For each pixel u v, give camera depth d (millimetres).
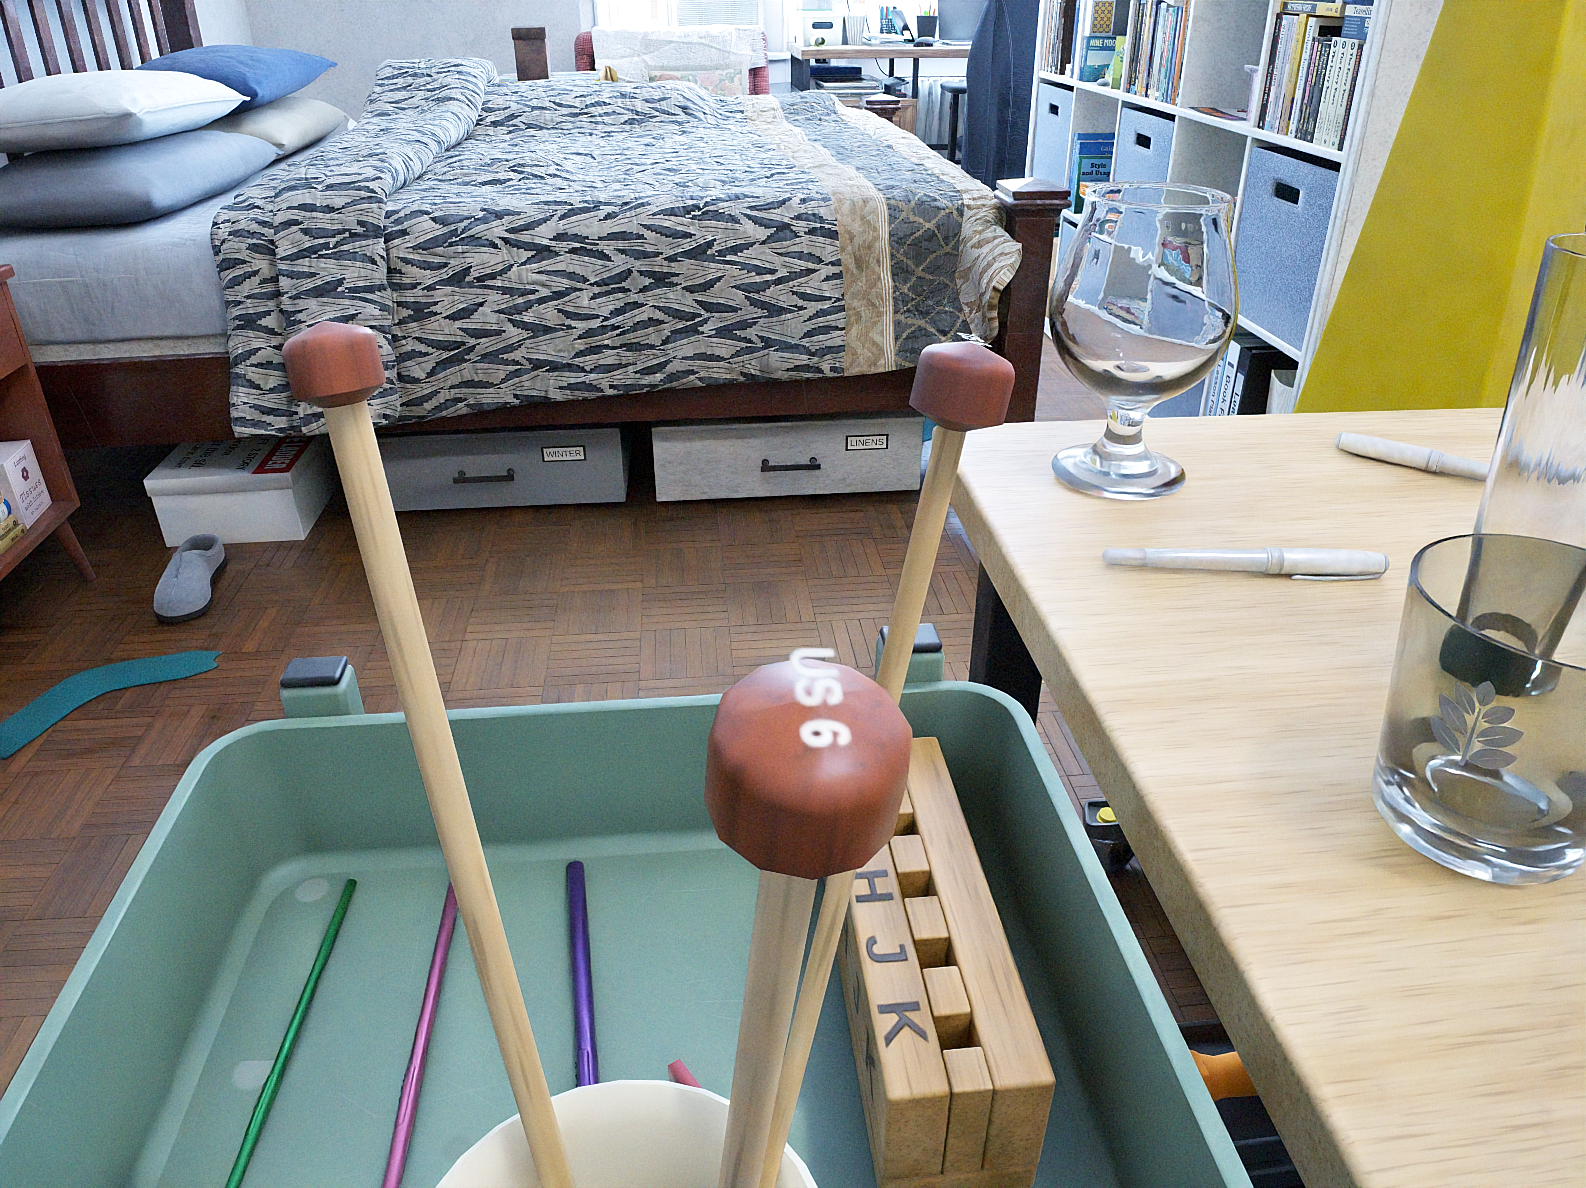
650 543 2171
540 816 419
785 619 1916
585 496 2280
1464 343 902
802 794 60
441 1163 312
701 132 2852
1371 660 457
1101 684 443
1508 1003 302
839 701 64
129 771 1554
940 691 408
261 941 385
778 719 63
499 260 1949
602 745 405
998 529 566
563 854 424
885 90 4352
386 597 151
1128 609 495
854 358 2066
